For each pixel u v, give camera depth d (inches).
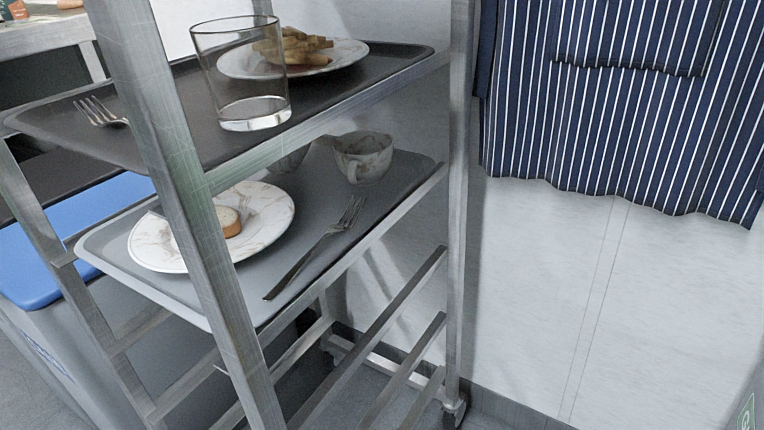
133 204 25.26
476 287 37.06
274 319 17.05
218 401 40.95
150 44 9.59
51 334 26.83
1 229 32.07
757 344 26.76
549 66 23.79
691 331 28.69
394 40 29.77
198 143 16.37
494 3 23.08
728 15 18.81
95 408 32.64
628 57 21.55
